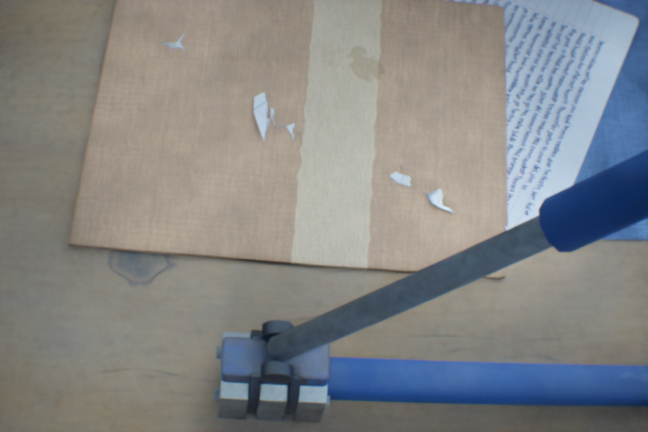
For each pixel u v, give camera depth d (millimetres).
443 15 841
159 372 715
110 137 786
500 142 793
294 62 817
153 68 812
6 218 760
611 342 733
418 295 564
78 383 709
